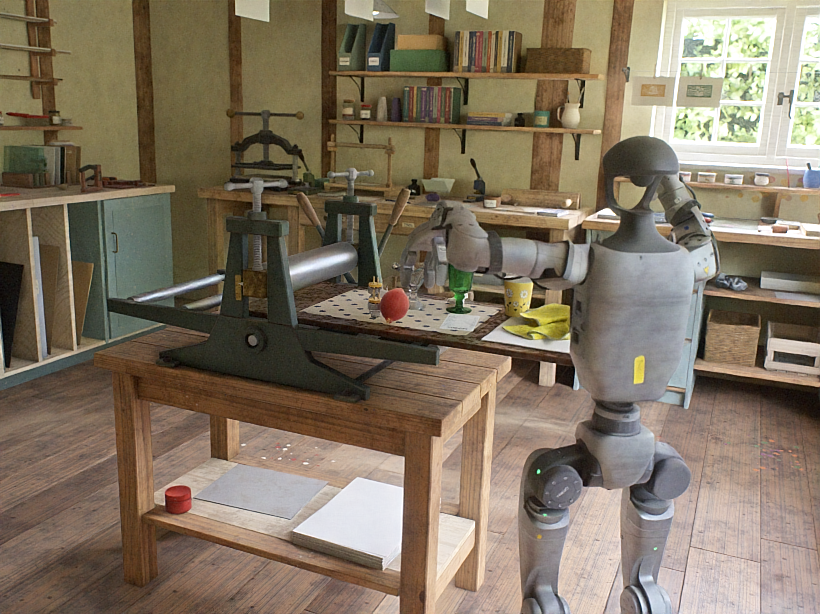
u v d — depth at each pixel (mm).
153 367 2015
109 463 3022
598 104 4249
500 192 4569
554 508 1514
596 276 1388
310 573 2349
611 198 1449
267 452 3167
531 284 1945
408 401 1815
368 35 4699
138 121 5323
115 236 4191
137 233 4340
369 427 1846
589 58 4152
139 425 2148
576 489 1505
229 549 2462
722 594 2314
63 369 4069
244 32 5033
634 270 1385
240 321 1905
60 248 3943
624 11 4095
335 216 2276
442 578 2007
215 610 2163
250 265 5384
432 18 4513
